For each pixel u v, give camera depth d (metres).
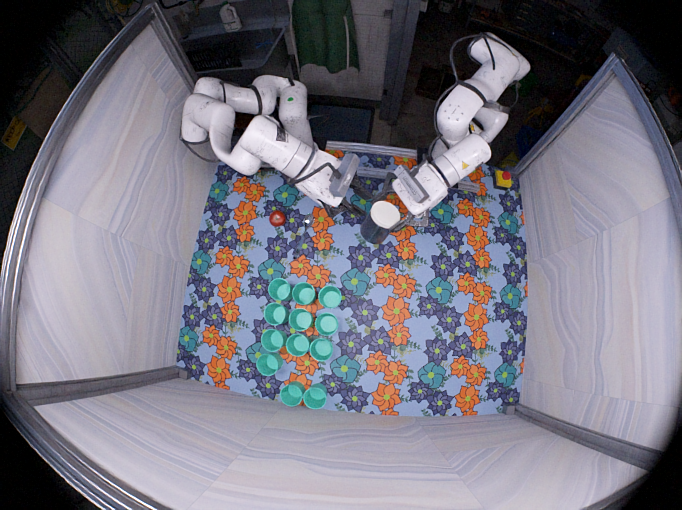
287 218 1.072
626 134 0.439
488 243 1.038
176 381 0.833
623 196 0.486
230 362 0.936
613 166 0.517
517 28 2.421
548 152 0.864
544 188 0.906
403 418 0.854
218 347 0.950
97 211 0.516
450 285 1.000
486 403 0.881
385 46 1.552
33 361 0.291
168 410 0.571
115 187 0.570
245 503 0.297
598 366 0.515
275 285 0.961
